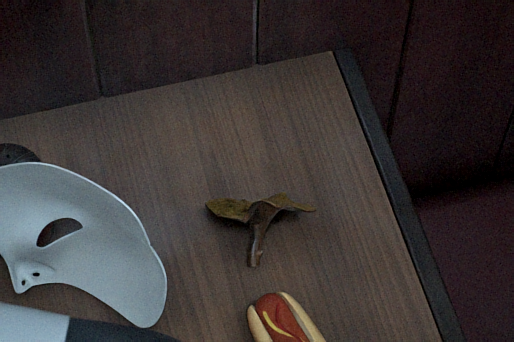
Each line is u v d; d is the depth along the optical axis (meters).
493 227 1.334
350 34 1.079
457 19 1.102
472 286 1.296
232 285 0.969
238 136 1.044
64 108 1.059
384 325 0.951
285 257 0.983
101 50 1.007
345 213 1.004
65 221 1.000
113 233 0.913
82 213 0.908
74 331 0.322
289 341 0.911
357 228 0.997
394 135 1.250
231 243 0.989
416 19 1.086
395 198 1.011
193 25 1.010
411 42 1.114
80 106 1.060
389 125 1.235
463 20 1.106
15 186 0.890
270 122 1.052
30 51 0.984
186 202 1.009
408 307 0.960
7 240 0.916
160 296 0.912
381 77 1.151
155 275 0.911
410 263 0.980
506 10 1.110
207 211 1.005
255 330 0.920
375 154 1.035
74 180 0.865
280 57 1.081
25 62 0.994
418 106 1.213
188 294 0.965
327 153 1.035
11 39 0.965
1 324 0.316
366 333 0.948
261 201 0.949
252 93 1.068
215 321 0.953
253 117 1.054
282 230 0.996
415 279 0.973
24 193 0.898
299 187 1.017
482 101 1.237
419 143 1.277
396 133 1.247
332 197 1.012
